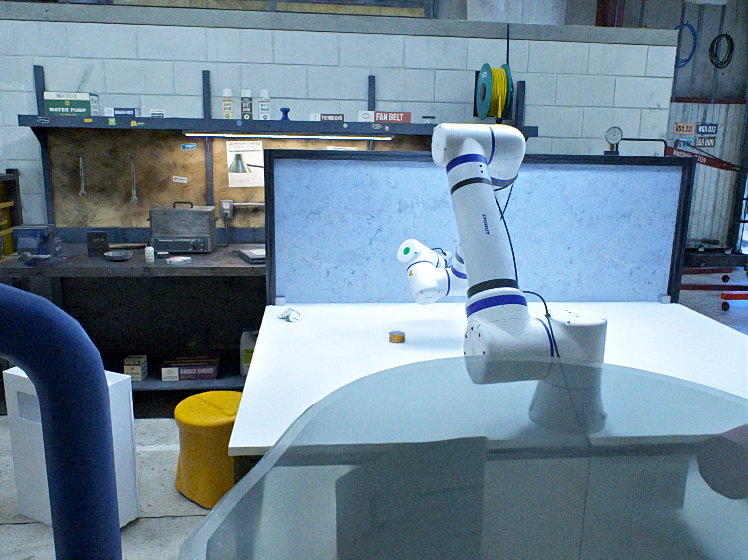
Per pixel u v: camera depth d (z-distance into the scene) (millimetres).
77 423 137
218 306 4115
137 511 2605
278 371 1956
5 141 3749
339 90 3903
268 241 2642
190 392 3920
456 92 3987
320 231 2693
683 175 2777
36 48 3658
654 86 4124
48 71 3692
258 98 3863
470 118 4035
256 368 1977
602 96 4100
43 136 3721
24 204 3839
